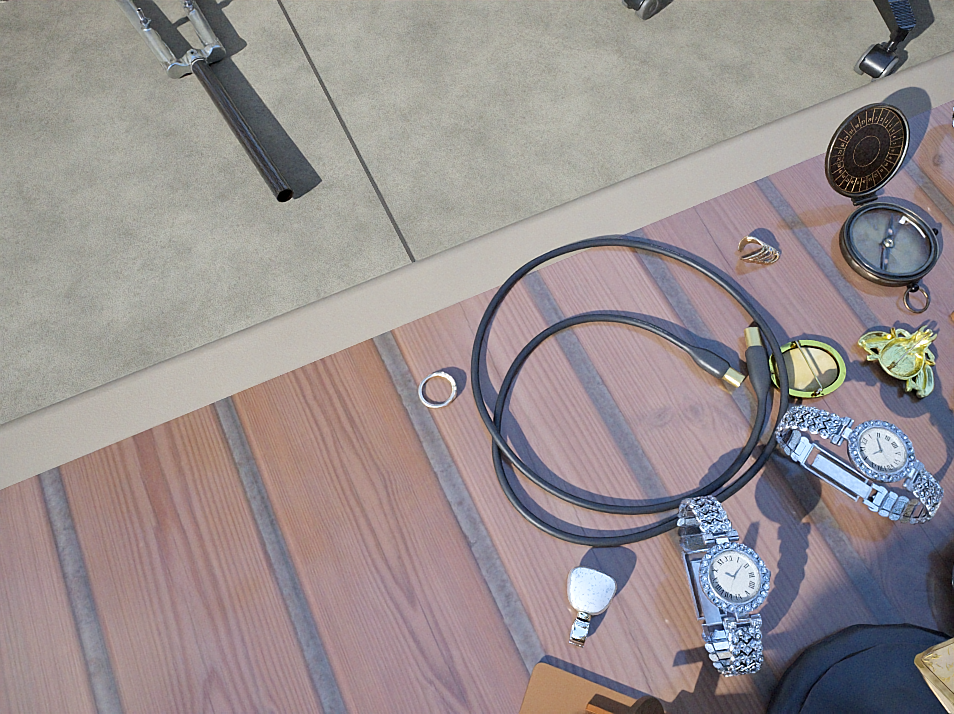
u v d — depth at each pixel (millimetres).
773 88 1319
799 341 458
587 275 483
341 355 457
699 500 392
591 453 435
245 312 1123
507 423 441
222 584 402
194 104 1284
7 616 393
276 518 416
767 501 425
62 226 1179
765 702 382
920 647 379
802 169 520
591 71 1329
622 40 1360
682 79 1324
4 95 1285
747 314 473
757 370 447
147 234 1176
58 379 1074
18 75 1304
